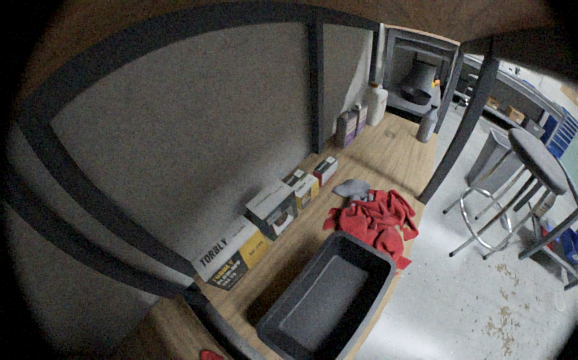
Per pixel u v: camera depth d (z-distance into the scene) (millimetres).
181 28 181
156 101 256
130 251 303
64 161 101
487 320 367
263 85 470
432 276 597
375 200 551
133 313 320
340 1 296
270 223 481
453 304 484
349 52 745
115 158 223
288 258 512
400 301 554
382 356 412
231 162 513
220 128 427
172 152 340
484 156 752
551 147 984
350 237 425
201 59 288
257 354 447
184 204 424
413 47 943
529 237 547
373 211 538
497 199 564
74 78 74
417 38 849
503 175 662
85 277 174
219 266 364
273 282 461
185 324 349
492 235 652
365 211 551
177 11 153
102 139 185
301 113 687
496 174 701
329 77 719
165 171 342
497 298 416
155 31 148
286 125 648
